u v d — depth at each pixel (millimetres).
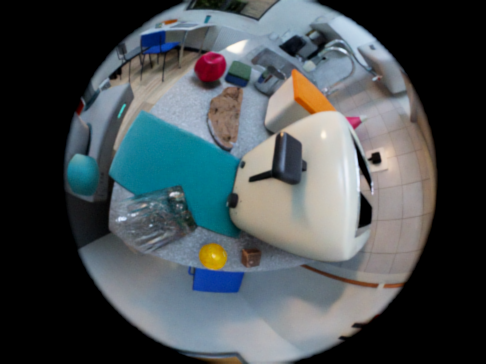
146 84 760
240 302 475
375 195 222
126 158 127
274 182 111
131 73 562
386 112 176
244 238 217
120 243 420
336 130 70
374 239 174
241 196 167
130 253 425
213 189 199
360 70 247
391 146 177
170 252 149
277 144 73
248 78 244
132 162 134
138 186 139
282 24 510
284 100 209
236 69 231
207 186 196
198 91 210
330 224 58
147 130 151
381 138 218
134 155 137
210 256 147
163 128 168
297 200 82
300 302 264
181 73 1004
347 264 215
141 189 142
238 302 471
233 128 221
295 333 137
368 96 251
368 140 276
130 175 131
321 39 541
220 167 212
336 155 67
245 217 144
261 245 232
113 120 120
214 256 149
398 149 147
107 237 325
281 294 361
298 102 169
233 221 189
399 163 144
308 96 177
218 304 406
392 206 151
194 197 185
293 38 401
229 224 202
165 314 153
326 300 190
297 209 80
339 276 218
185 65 1030
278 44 566
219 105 212
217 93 232
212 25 573
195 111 204
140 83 706
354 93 330
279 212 94
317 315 162
